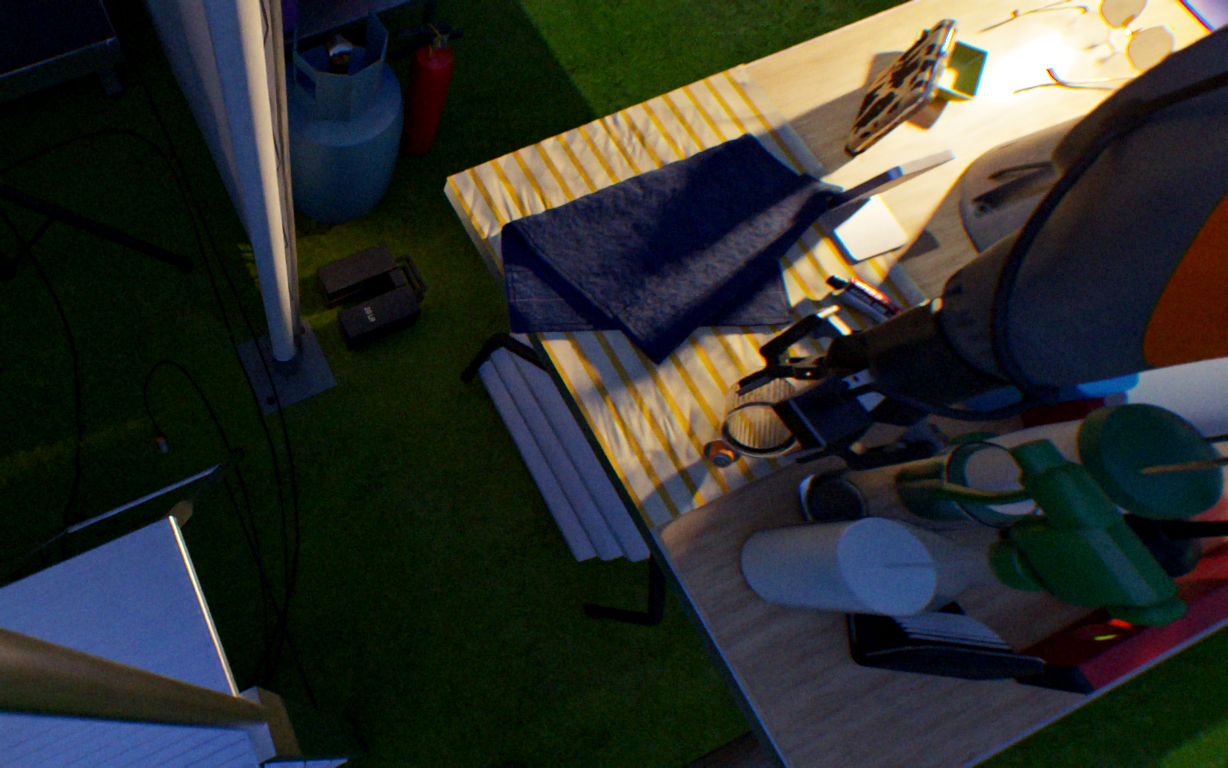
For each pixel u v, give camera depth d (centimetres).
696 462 59.8
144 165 159.8
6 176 159.0
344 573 130.1
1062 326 32.6
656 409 61.3
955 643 50.5
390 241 153.0
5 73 143.9
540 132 162.1
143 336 146.0
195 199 156.8
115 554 55.6
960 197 68.2
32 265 151.6
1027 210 62.2
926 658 48.6
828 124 71.1
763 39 169.9
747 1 174.6
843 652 54.9
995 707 53.5
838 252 66.3
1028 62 73.5
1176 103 27.4
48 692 18.6
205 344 145.3
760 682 54.2
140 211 155.8
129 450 138.1
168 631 53.7
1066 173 31.1
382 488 135.4
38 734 51.4
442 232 152.9
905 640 50.7
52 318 147.5
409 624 127.2
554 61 168.8
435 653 124.7
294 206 147.6
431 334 145.8
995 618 55.6
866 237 66.5
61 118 164.2
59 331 146.5
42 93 166.6
